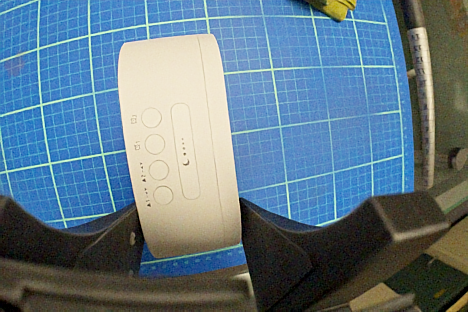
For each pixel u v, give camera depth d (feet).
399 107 0.763
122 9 0.563
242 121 0.655
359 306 3.681
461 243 4.191
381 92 0.741
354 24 0.700
